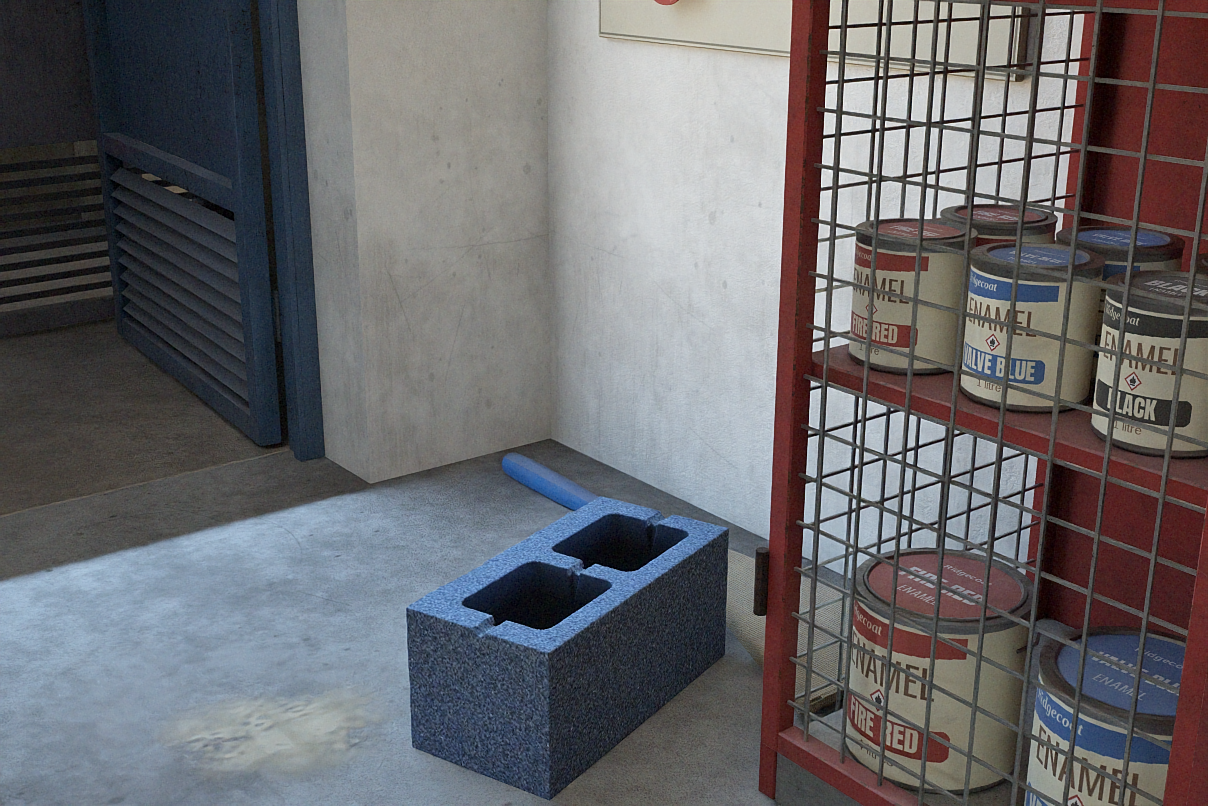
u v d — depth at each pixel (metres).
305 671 1.829
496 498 2.372
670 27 2.145
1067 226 1.653
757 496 2.219
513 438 2.593
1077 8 1.072
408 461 2.466
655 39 2.177
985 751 1.426
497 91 2.387
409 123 2.302
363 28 2.211
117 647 1.886
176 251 2.856
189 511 2.315
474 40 2.335
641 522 1.842
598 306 2.450
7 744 1.666
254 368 2.517
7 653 1.870
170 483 2.428
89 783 1.592
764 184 2.075
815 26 1.272
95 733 1.689
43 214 3.236
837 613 1.920
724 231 2.162
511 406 2.572
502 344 2.525
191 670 1.830
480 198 2.420
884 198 1.902
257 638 1.911
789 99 1.306
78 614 1.974
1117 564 1.710
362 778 1.603
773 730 1.498
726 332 2.203
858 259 1.352
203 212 2.676
